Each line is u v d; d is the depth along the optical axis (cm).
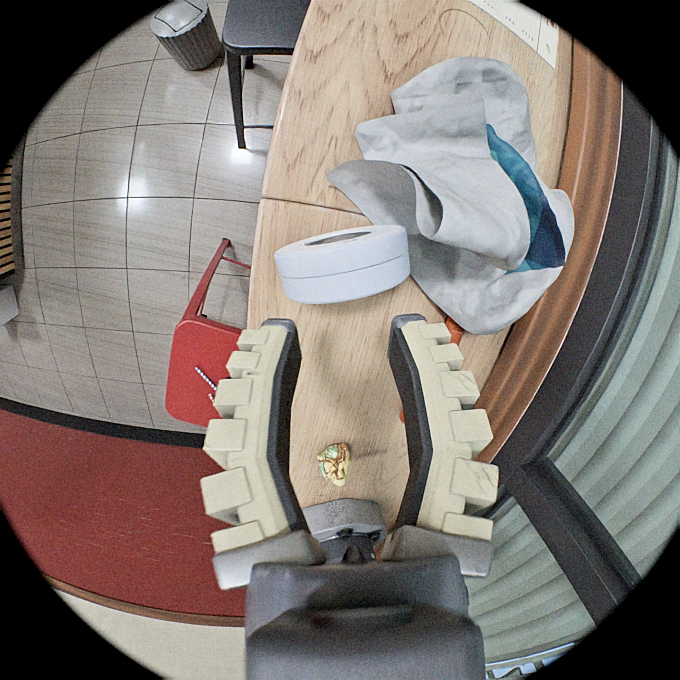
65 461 86.7
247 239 99.0
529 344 25.4
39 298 79.6
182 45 40.9
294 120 14.5
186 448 127.3
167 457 117.9
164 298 100.9
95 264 84.4
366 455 32.2
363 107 14.8
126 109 58.7
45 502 62.8
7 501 48.3
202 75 61.7
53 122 46.2
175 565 72.0
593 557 16.6
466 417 6.7
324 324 22.5
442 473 5.7
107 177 69.9
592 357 23.5
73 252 78.1
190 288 102.2
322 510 34.9
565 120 16.6
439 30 11.7
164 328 106.8
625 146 14.9
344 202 18.1
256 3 20.3
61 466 83.1
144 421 126.8
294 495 6.5
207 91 66.0
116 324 99.2
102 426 116.1
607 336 22.6
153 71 53.9
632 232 17.1
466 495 5.2
